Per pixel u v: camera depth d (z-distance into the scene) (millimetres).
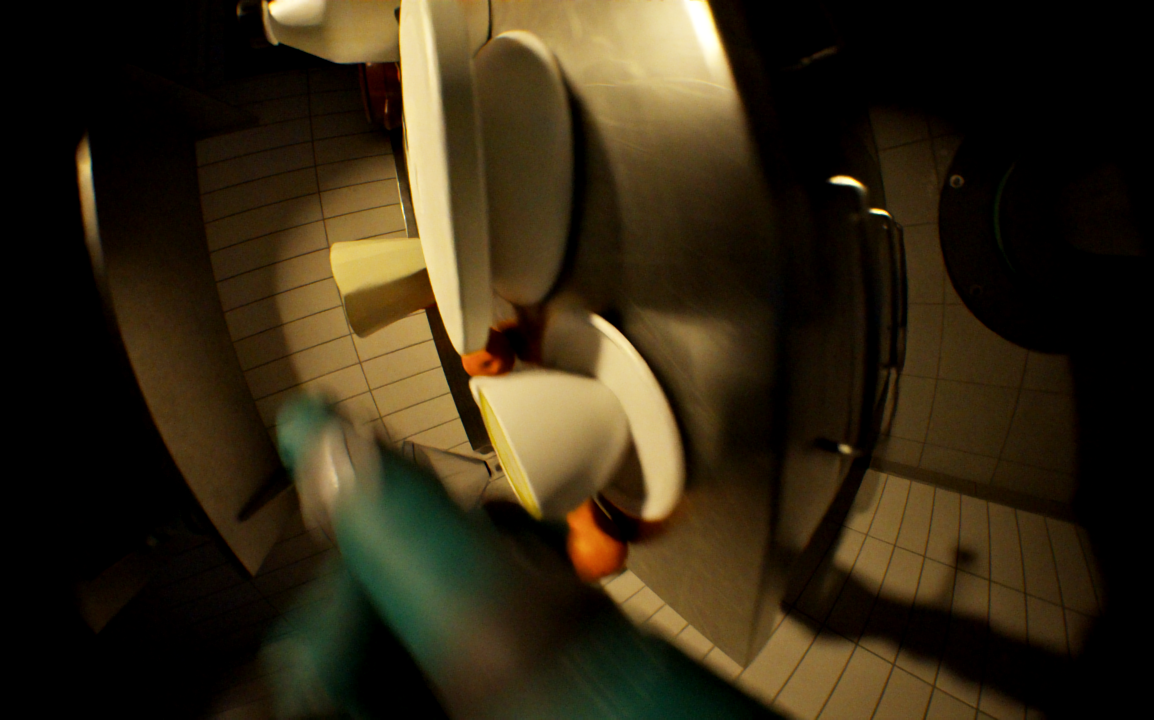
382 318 332
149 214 186
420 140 121
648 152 103
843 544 489
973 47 196
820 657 306
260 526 318
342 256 274
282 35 94
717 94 70
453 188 94
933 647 228
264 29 84
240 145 318
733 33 65
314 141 406
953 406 475
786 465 105
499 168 144
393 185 524
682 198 100
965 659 186
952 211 354
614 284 155
